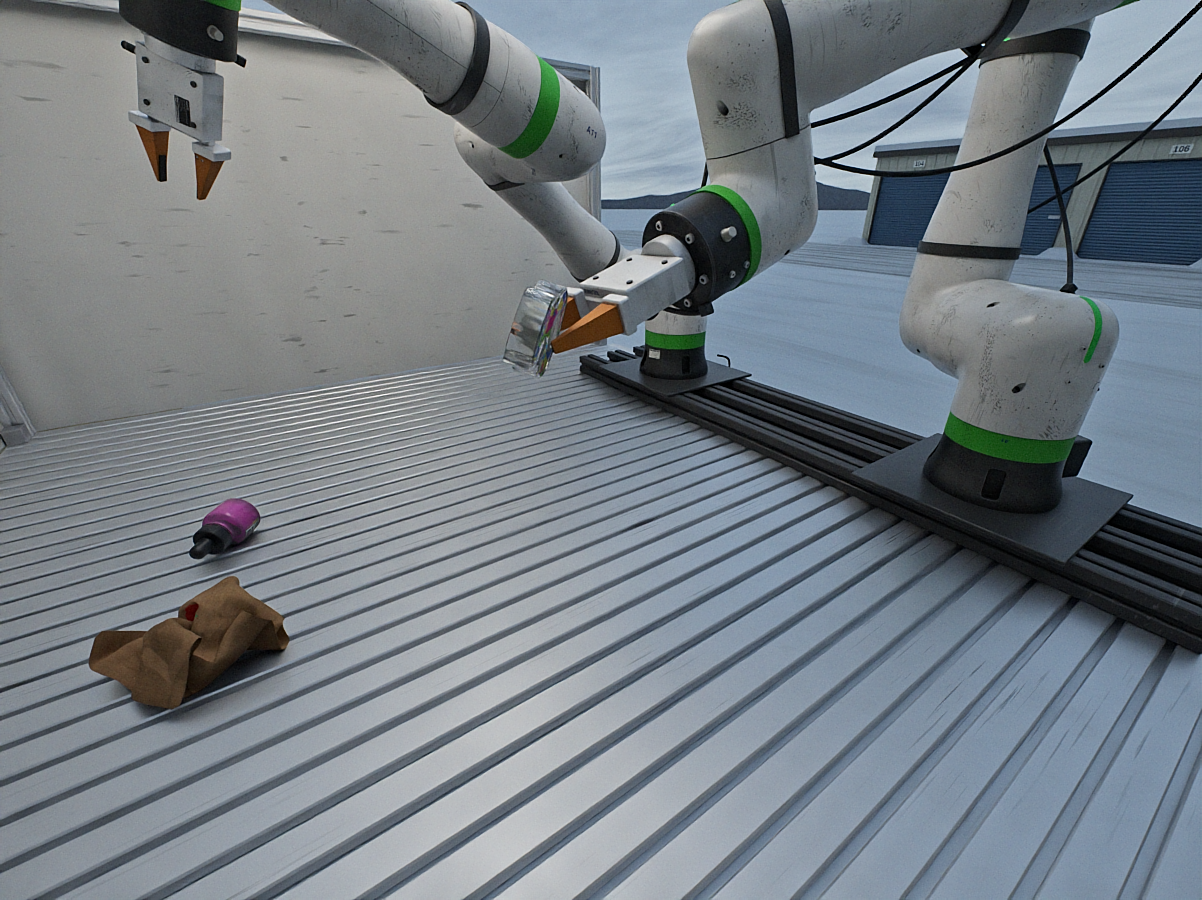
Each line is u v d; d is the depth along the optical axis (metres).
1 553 0.635
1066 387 0.575
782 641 0.511
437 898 0.321
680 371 1.109
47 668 0.479
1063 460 0.627
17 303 0.905
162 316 1.020
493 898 0.322
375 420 1.026
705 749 0.409
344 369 1.244
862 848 0.348
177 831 0.360
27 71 0.821
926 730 0.425
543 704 0.446
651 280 0.450
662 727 0.427
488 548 0.647
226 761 0.403
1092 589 0.556
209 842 0.349
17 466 0.844
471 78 0.601
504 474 0.827
